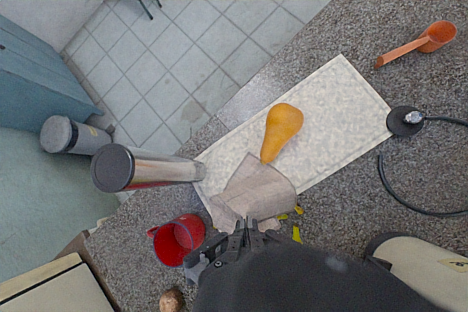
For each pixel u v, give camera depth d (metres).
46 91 1.137
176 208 0.397
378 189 0.314
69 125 1.177
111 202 1.378
